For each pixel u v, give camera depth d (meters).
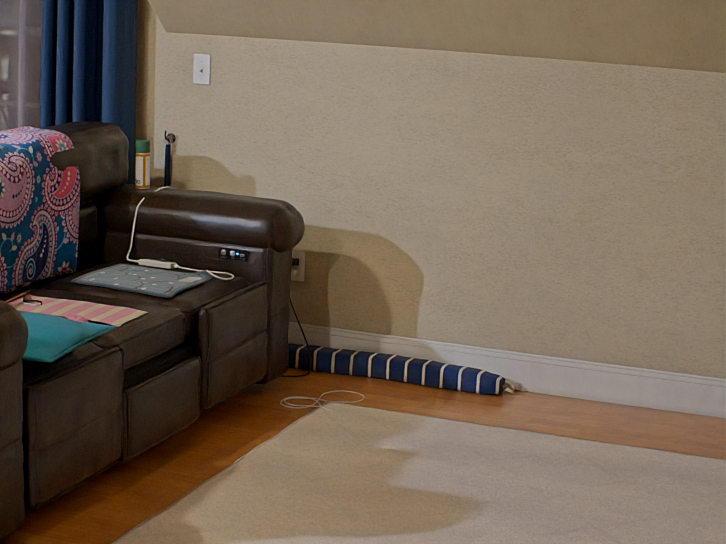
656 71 5.532
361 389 5.835
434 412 5.591
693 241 5.589
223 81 6.125
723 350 5.616
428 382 5.898
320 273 6.119
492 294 5.889
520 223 5.804
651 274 5.664
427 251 5.950
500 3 5.454
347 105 5.963
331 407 5.564
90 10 6.130
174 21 6.092
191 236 5.680
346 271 6.080
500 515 4.597
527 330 5.865
